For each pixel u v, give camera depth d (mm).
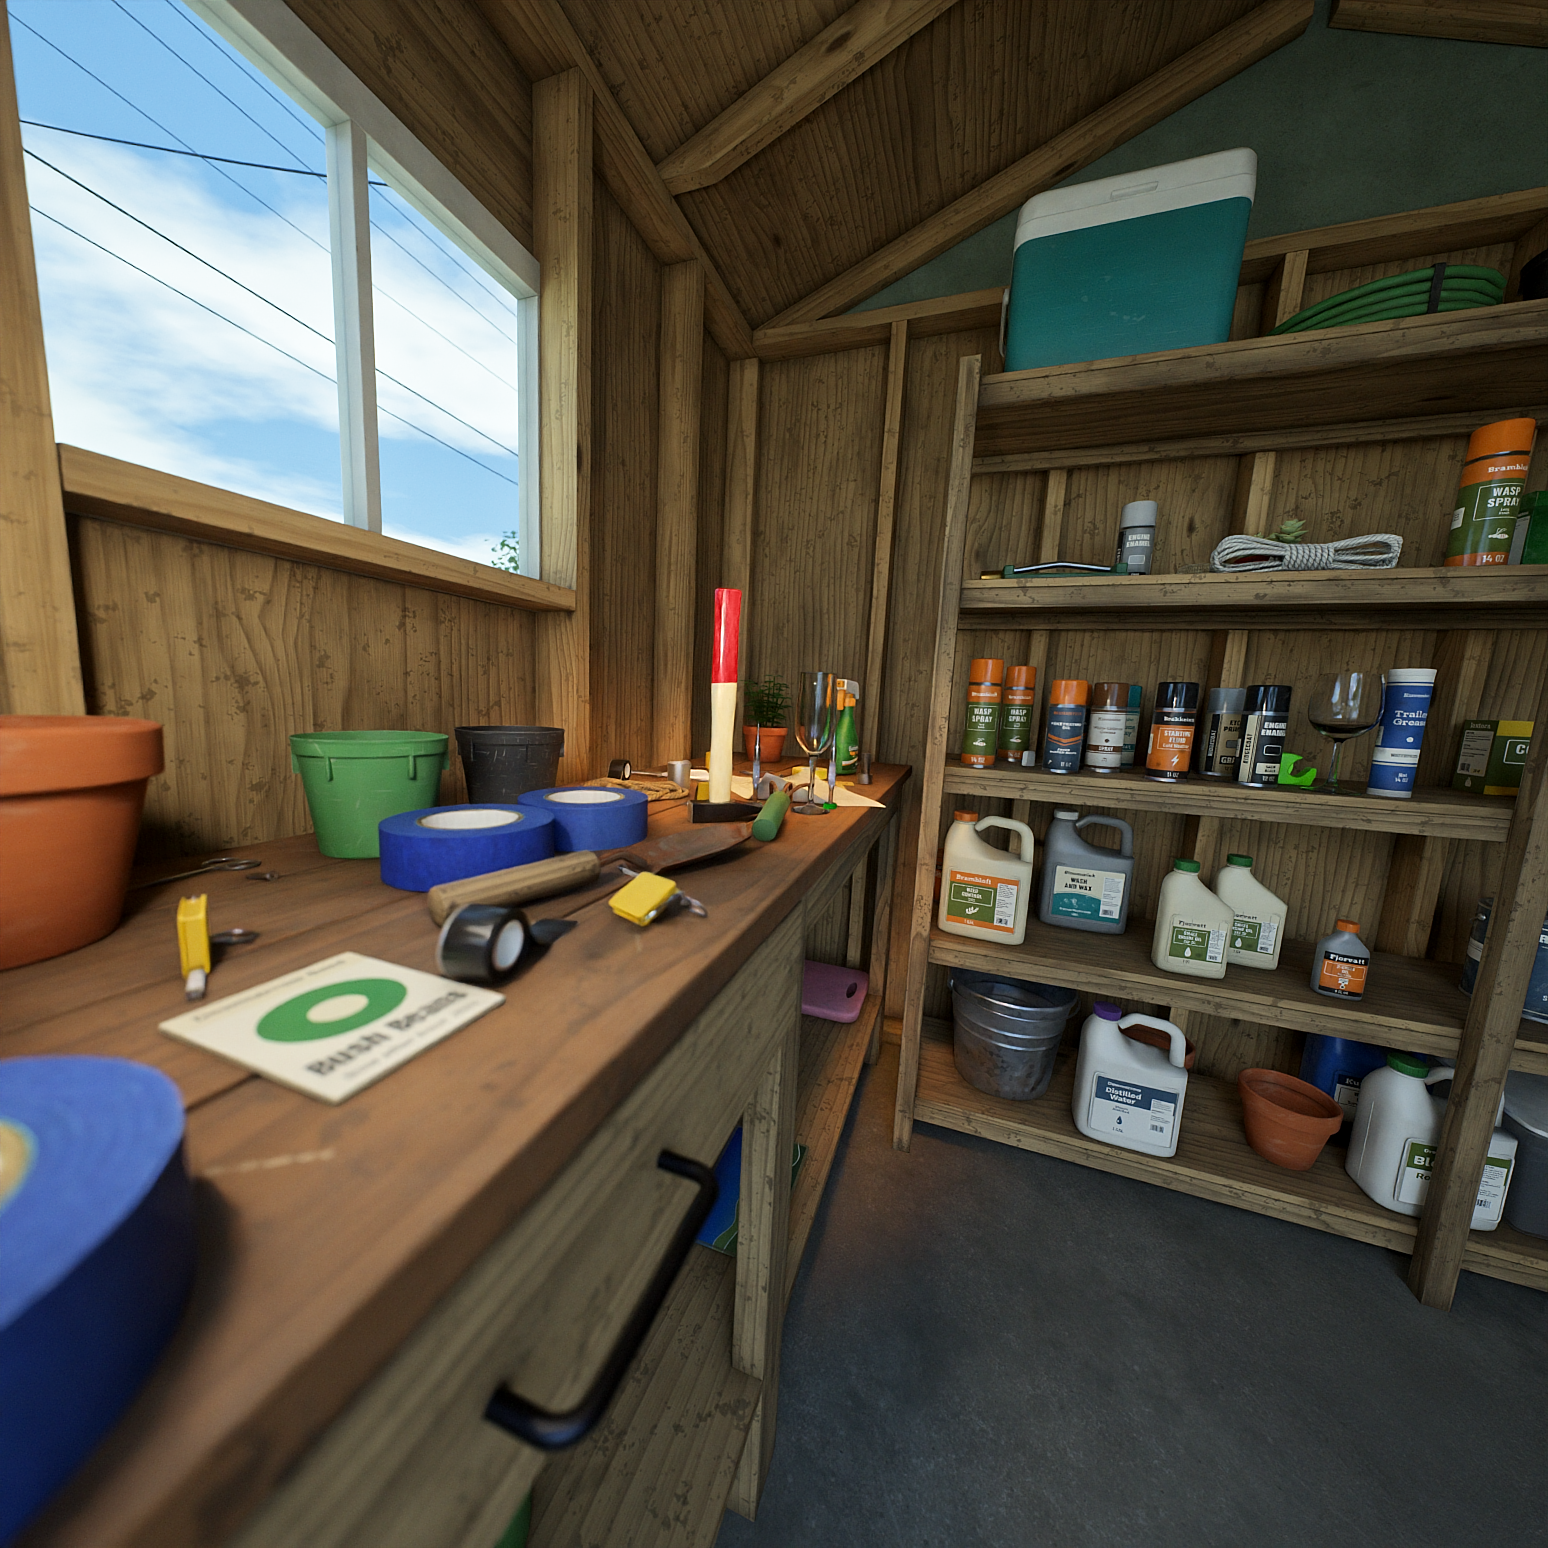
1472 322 860
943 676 1133
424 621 826
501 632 960
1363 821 968
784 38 997
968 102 1202
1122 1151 1154
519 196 914
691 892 482
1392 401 1088
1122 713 1188
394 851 459
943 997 1692
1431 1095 1088
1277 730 1044
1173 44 1219
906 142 1242
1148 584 1035
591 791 688
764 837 658
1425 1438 800
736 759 1504
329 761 505
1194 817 1383
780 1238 683
